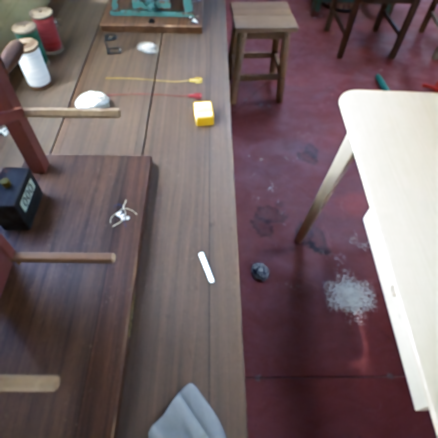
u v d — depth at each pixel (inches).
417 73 93.40
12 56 23.93
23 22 36.76
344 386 47.76
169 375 21.02
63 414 18.75
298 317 53.32
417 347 22.38
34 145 26.78
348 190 68.55
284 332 51.92
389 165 31.92
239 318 23.21
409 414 45.92
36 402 19.04
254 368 48.83
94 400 19.20
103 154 31.77
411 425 45.17
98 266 24.02
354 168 72.09
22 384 12.47
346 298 55.32
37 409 18.84
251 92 86.30
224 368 21.35
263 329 52.10
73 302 22.46
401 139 34.05
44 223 25.95
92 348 20.82
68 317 21.87
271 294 55.40
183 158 31.72
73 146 32.27
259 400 46.47
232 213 28.26
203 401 20.15
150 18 44.92
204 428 19.28
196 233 27.04
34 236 25.27
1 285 22.52
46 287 23.00
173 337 22.36
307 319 53.17
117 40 43.39
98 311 22.16
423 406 23.03
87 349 20.78
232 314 23.36
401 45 101.77
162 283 24.52
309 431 44.51
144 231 27.01
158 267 25.24
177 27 44.11
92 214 26.56
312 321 53.01
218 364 21.47
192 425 18.94
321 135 77.75
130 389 20.50
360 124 35.19
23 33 35.78
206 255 25.94
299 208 65.62
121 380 19.97
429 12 101.74
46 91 36.95
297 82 89.33
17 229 25.34
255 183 68.95
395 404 46.59
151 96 37.10
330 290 56.04
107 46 41.85
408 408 46.34
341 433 44.46
